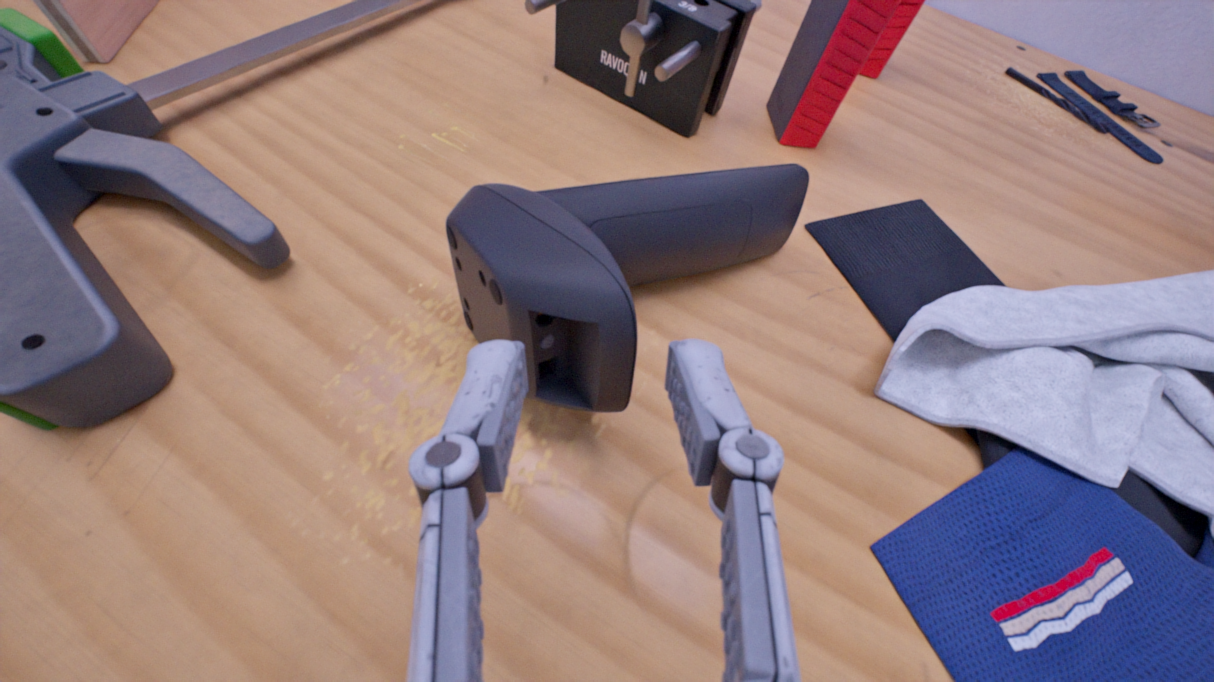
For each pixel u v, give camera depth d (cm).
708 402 9.5
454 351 18.9
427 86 28.0
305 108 25.3
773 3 42.4
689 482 17.5
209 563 13.9
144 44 26.1
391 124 25.7
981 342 19.8
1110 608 16.2
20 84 18.9
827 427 19.6
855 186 29.1
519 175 25.0
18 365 13.1
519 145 26.4
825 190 28.5
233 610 13.4
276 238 18.2
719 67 28.0
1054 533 17.1
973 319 21.8
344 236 21.1
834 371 21.2
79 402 14.3
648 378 19.6
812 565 16.5
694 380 10.2
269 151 23.2
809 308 23.1
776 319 22.4
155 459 15.2
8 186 16.3
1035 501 17.8
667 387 12.2
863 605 16.1
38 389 13.2
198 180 18.5
